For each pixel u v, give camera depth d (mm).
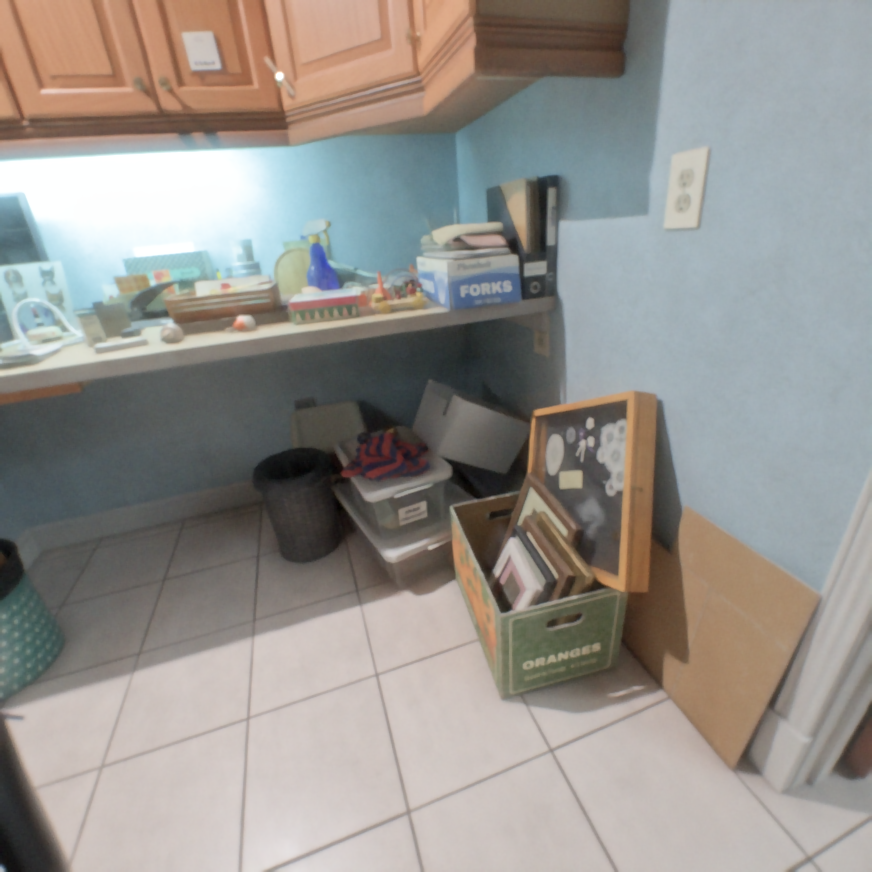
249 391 1710
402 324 1095
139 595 1413
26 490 1591
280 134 1172
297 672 1114
